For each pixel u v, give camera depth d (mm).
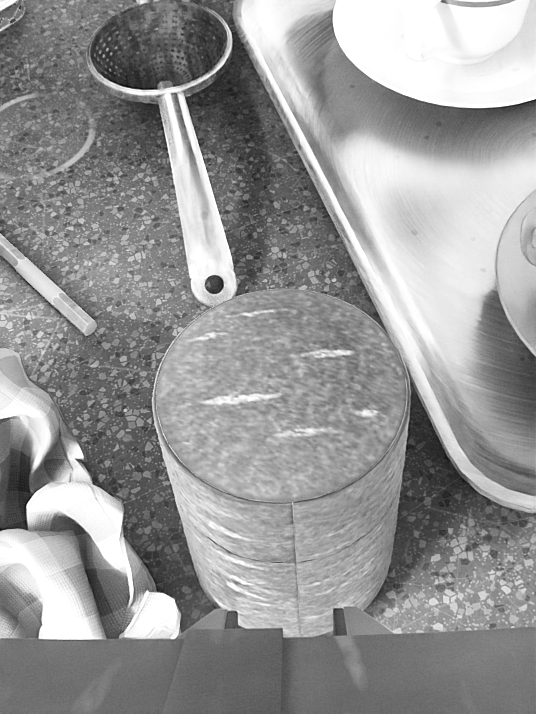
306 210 514
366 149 532
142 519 429
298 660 109
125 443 449
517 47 558
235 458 308
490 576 407
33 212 523
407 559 413
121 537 378
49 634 375
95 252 506
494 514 422
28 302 492
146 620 380
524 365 458
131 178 532
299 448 308
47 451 410
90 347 476
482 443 436
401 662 107
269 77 535
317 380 319
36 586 399
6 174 539
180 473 316
